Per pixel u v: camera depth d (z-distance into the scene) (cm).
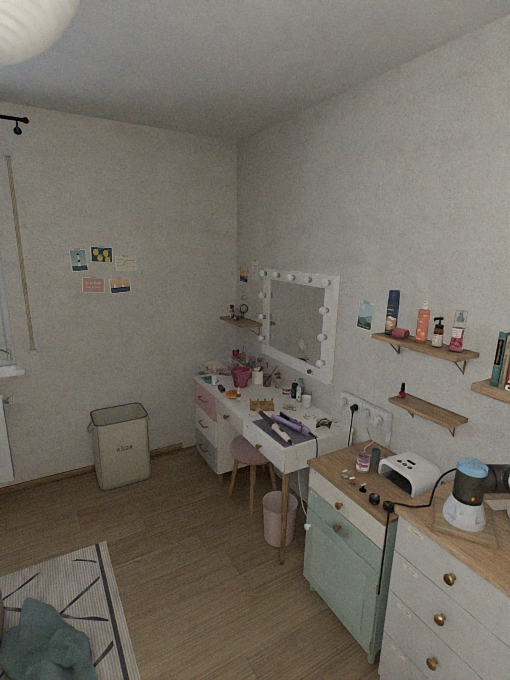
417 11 128.0
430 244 162.4
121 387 293.3
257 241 285.7
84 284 264.0
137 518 247.2
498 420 145.4
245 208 296.1
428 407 165.1
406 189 169.8
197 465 307.4
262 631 176.9
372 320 195.2
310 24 136.9
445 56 148.4
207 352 324.1
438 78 151.7
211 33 144.2
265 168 266.0
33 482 274.9
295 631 177.2
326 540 175.1
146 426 278.1
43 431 271.9
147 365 299.9
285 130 241.6
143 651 167.1
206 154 286.5
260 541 230.3
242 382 266.8
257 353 303.9
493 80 134.5
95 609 185.1
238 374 263.4
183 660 163.9
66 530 235.7
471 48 139.8
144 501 263.5
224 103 216.2
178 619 181.6
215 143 288.0
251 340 310.3
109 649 167.1
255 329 302.6
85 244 258.9
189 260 298.1
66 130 239.2
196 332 314.8
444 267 158.0
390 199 177.8
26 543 225.0
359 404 203.3
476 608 113.0
